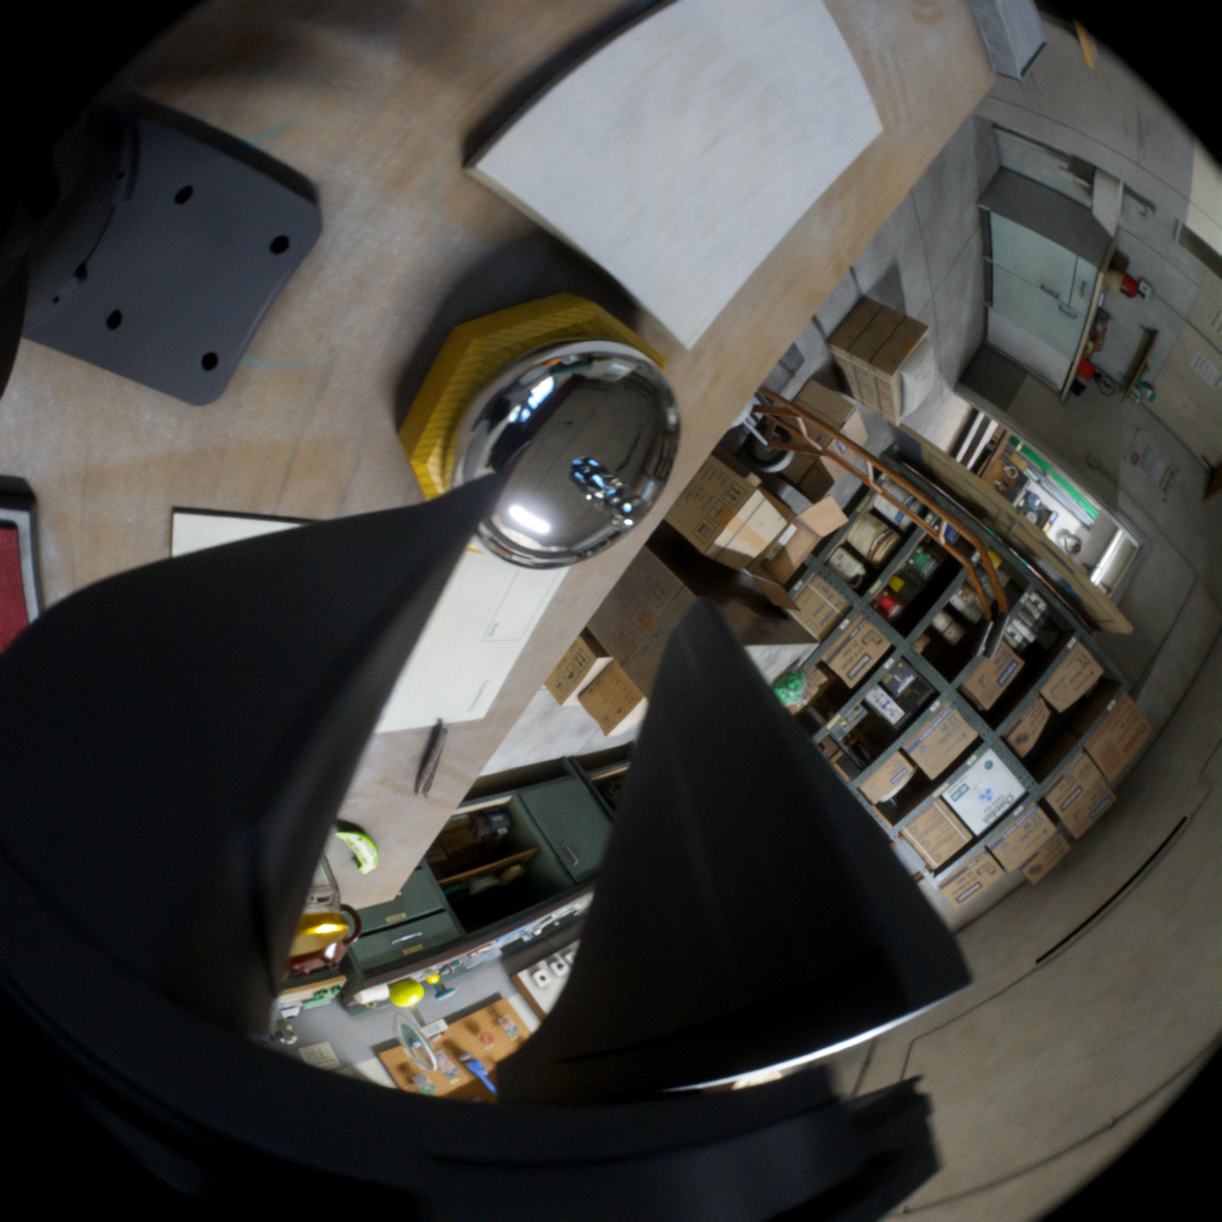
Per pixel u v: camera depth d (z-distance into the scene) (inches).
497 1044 61.56
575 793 106.44
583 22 2.51
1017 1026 39.96
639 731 3.41
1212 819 26.51
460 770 14.68
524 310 5.63
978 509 100.17
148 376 2.88
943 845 91.25
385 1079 43.67
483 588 9.58
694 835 2.42
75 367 2.08
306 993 39.64
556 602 11.62
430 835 17.10
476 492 2.46
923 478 119.89
